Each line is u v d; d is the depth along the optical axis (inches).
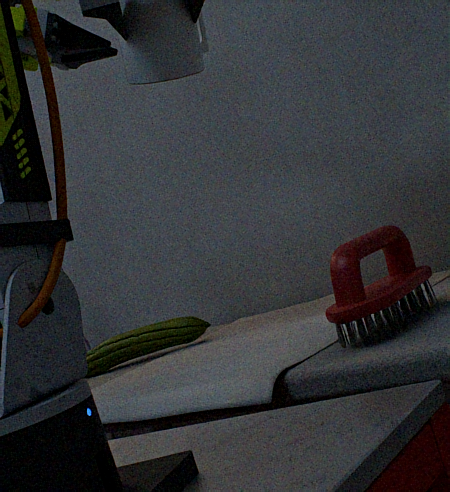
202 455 24.67
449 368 25.79
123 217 54.26
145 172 52.42
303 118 45.37
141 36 36.16
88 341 58.56
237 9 46.25
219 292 51.13
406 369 26.59
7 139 21.53
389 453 20.92
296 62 44.90
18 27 34.65
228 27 46.81
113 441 30.51
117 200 54.24
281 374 29.73
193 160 50.12
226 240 50.00
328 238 46.06
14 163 21.52
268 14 45.23
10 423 19.49
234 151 48.34
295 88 45.26
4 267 20.65
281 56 45.33
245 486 20.55
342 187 44.92
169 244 52.55
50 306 21.42
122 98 52.20
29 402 20.21
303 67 44.72
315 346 32.50
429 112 41.37
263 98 46.51
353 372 27.75
